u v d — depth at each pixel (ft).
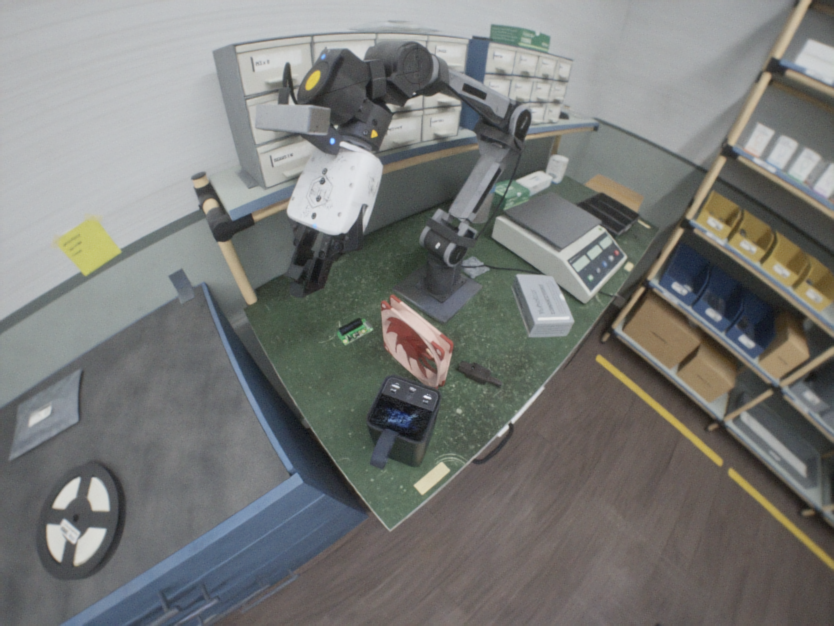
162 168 1.304
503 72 1.806
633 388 4.961
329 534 2.462
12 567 0.559
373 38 1.133
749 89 2.511
